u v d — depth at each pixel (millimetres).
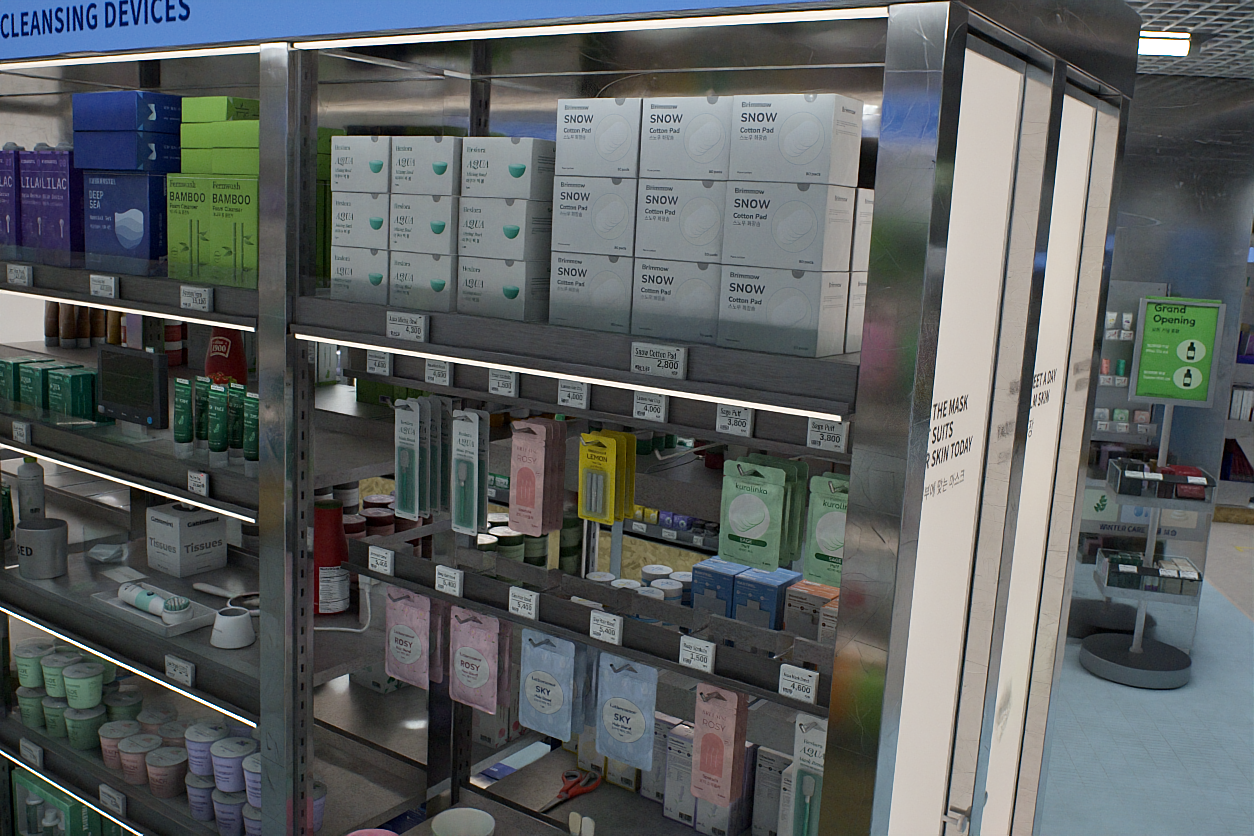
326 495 2614
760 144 1222
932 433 1300
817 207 1193
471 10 1388
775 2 1163
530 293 1452
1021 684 1815
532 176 1421
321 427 2207
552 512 1662
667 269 1318
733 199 1247
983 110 1293
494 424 2306
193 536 2315
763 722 1746
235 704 1845
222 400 1818
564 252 1399
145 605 2077
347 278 1601
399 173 1528
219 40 1660
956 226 1271
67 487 2952
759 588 2029
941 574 1399
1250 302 8136
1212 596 6111
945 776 1538
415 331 1508
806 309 1212
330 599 2137
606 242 1363
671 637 1467
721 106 1254
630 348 1332
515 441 1644
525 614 1588
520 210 1429
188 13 1694
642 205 1326
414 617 1797
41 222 2057
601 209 1362
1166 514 5119
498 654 1747
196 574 2334
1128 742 4263
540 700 1665
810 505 1392
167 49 1734
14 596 2219
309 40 1565
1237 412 5060
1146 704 4625
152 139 1845
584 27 1307
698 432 1392
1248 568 6686
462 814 1954
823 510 1376
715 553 5503
